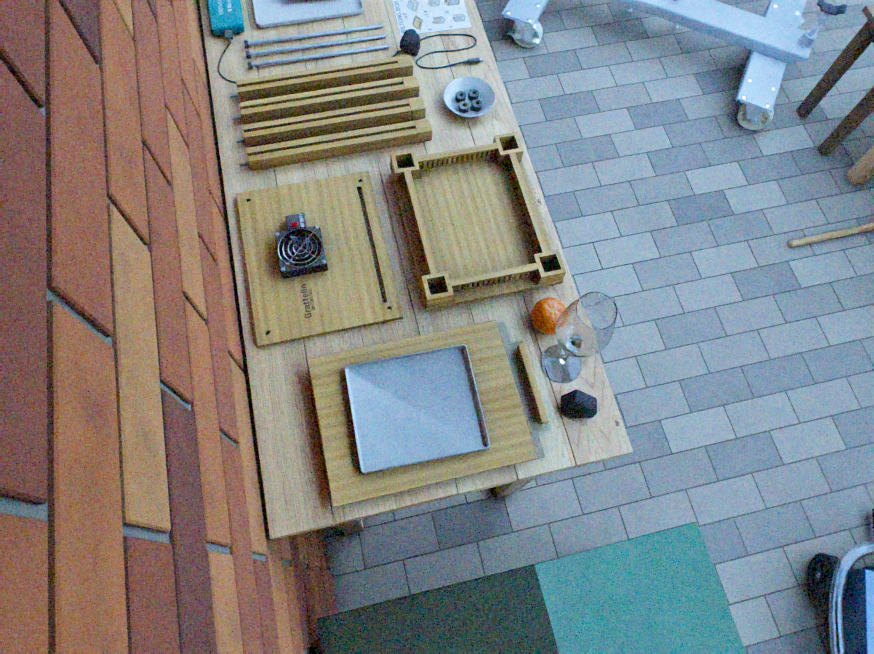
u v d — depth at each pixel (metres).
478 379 1.045
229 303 1.056
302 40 1.346
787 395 1.976
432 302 1.078
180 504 0.607
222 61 1.316
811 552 1.797
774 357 2.023
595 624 1.010
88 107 0.578
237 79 1.299
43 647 0.341
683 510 1.829
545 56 2.480
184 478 0.635
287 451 1.012
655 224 2.200
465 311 1.117
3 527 0.327
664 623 1.086
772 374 2.001
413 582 1.730
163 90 0.905
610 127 2.356
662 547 1.164
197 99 1.147
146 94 0.794
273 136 1.224
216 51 1.326
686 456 1.890
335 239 1.152
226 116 1.262
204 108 1.203
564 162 2.288
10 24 0.454
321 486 0.993
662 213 2.218
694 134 2.357
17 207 0.410
